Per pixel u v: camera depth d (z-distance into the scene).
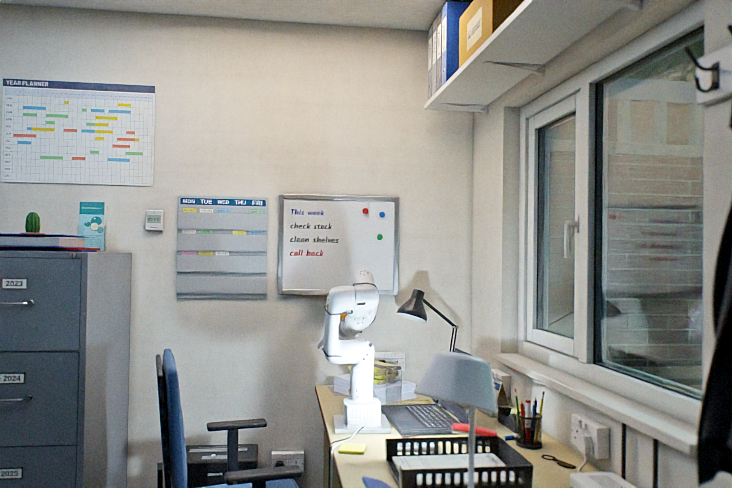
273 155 2.782
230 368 2.741
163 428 1.802
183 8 2.665
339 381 2.603
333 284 2.796
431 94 2.664
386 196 2.849
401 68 2.868
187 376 2.716
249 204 2.758
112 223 2.684
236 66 2.767
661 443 1.445
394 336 2.843
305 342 2.788
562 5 1.625
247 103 2.771
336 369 2.804
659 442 1.452
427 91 2.883
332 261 2.797
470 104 2.690
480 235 2.775
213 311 2.736
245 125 2.768
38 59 2.655
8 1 2.618
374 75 2.850
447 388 1.334
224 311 2.742
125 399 2.620
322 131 2.814
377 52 2.854
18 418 2.039
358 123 2.837
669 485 1.413
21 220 2.635
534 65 2.126
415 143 2.871
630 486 1.484
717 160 1.275
